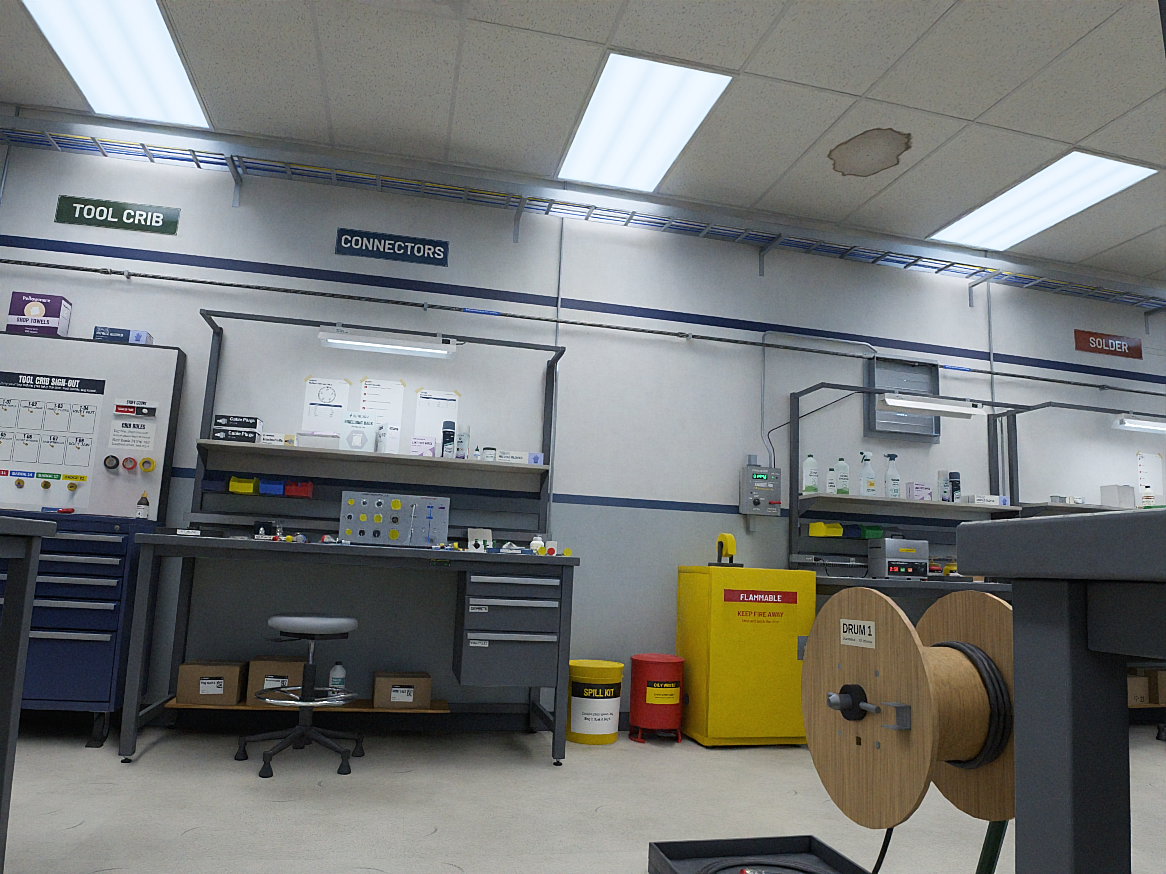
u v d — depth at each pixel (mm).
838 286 4884
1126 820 482
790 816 2794
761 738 3892
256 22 3249
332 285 4174
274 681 3563
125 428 3686
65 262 3881
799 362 4745
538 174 4475
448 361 4259
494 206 4367
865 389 4409
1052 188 4290
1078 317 5297
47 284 3847
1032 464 5036
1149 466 5262
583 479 4338
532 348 4007
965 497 4768
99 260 3920
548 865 2237
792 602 3992
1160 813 2901
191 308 3992
